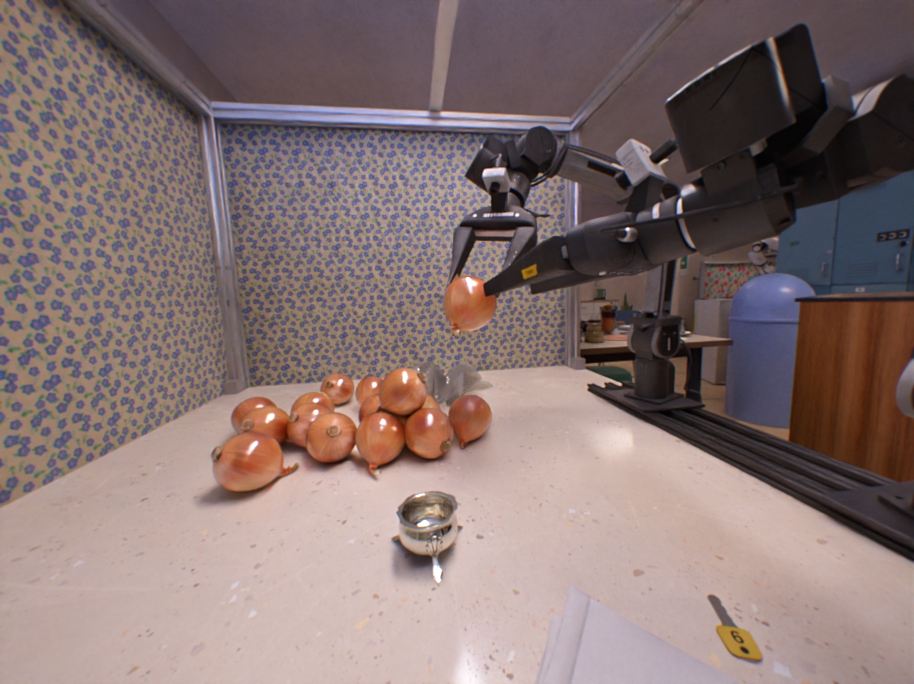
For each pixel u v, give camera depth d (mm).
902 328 1059
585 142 3132
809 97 209
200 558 345
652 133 3001
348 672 234
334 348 1085
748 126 203
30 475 484
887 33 1899
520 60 2009
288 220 1022
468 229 556
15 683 234
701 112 212
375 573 318
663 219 219
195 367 859
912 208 2180
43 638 266
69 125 568
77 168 578
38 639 265
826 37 1913
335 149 1018
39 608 293
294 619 274
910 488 375
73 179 570
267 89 2194
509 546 346
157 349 735
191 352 847
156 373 729
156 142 766
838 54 2058
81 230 579
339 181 1030
